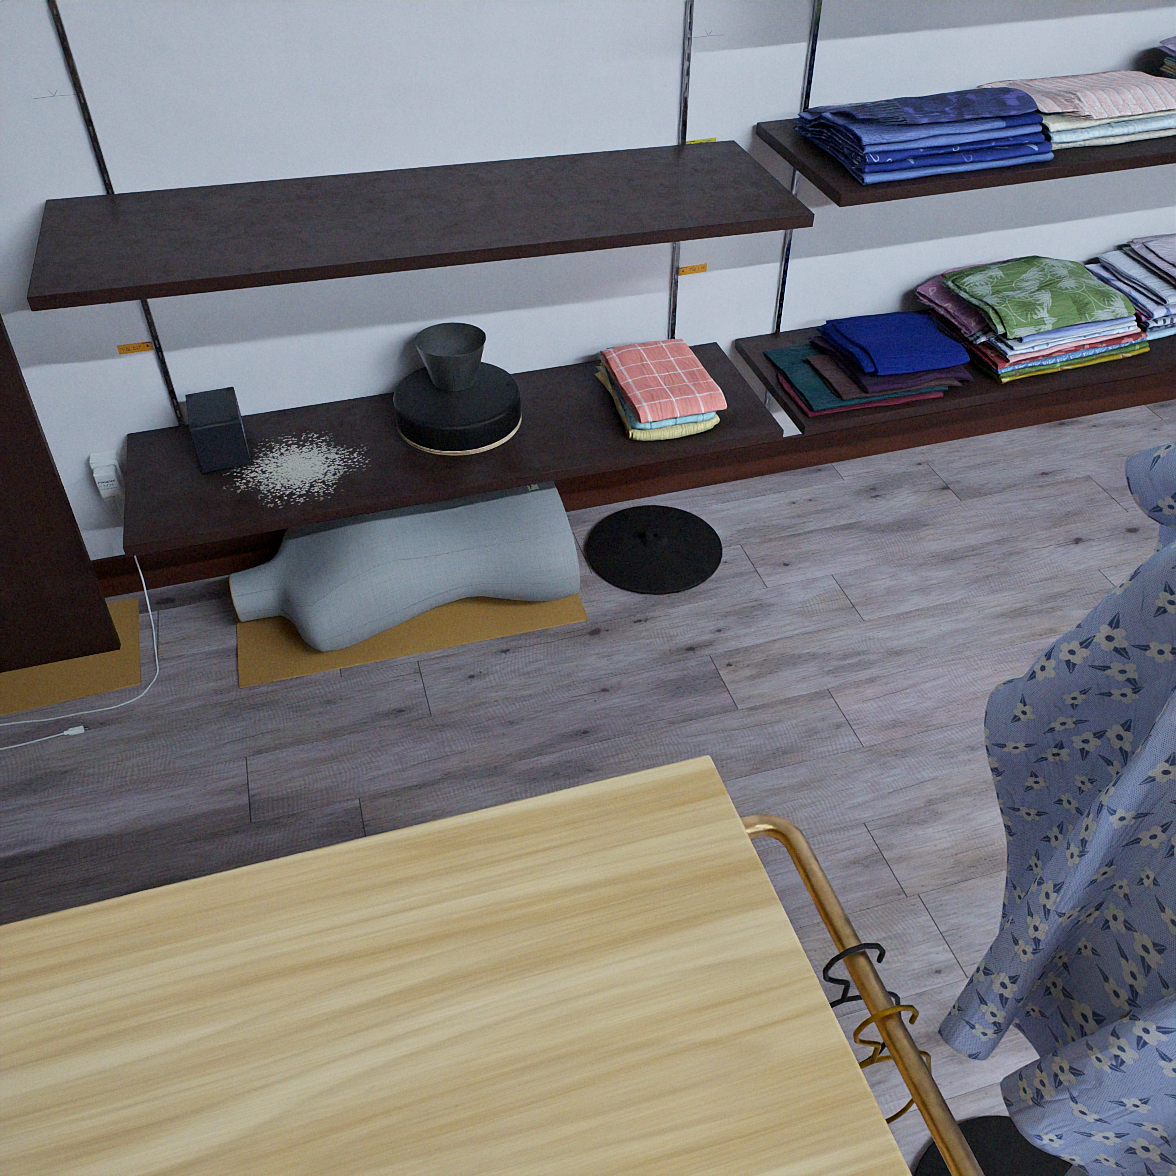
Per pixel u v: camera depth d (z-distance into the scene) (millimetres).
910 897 1727
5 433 1853
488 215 1722
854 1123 656
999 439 2685
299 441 2014
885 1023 756
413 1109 663
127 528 1824
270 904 769
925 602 2243
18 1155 644
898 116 1762
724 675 2091
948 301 2235
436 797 1877
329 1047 692
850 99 2029
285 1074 679
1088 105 1873
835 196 1763
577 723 2001
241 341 1995
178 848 1801
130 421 2035
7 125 1660
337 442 2011
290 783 1901
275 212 1713
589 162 1902
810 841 1807
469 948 743
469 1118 659
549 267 2076
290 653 2134
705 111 1964
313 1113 661
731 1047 691
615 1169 637
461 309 2081
